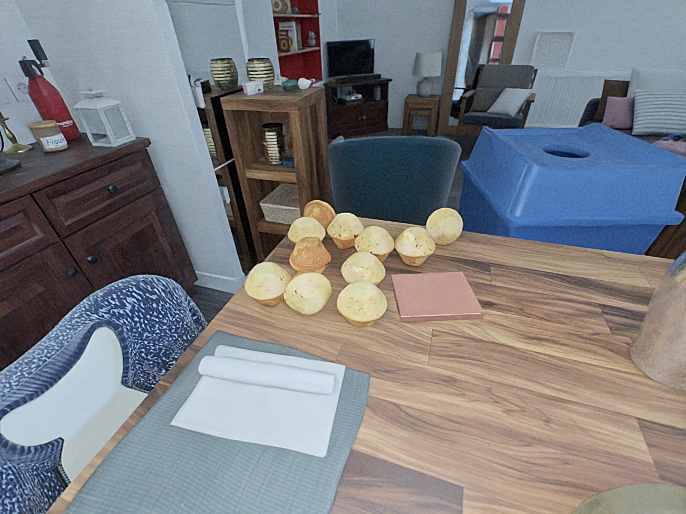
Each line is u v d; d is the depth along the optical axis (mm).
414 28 3719
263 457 386
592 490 351
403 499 349
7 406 366
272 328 553
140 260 1351
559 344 509
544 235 990
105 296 509
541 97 3630
